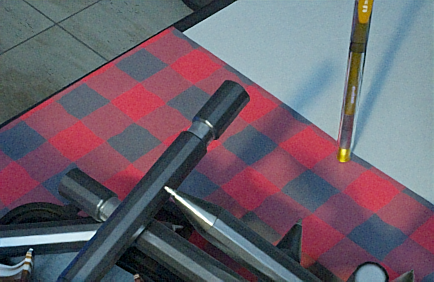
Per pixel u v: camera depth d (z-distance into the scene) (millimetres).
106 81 627
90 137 593
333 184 569
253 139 593
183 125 601
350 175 574
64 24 1850
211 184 568
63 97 617
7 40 1817
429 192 567
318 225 548
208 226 393
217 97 427
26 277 402
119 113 607
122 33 1834
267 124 602
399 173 577
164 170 411
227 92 428
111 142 590
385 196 564
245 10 680
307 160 582
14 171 573
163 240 409
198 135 420
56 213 454
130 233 402
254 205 558
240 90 429
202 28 666
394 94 624
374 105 616
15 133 594
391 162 583
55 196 560
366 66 642
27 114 606
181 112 609
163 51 648
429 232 546
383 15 678
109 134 595
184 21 672
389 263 531
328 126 603
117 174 573
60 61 1778
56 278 432
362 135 598
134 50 648
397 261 532
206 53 647
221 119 424
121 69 635
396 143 594
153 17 1867
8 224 451
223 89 429
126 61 641
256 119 605
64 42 1814
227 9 680
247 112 609
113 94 619
